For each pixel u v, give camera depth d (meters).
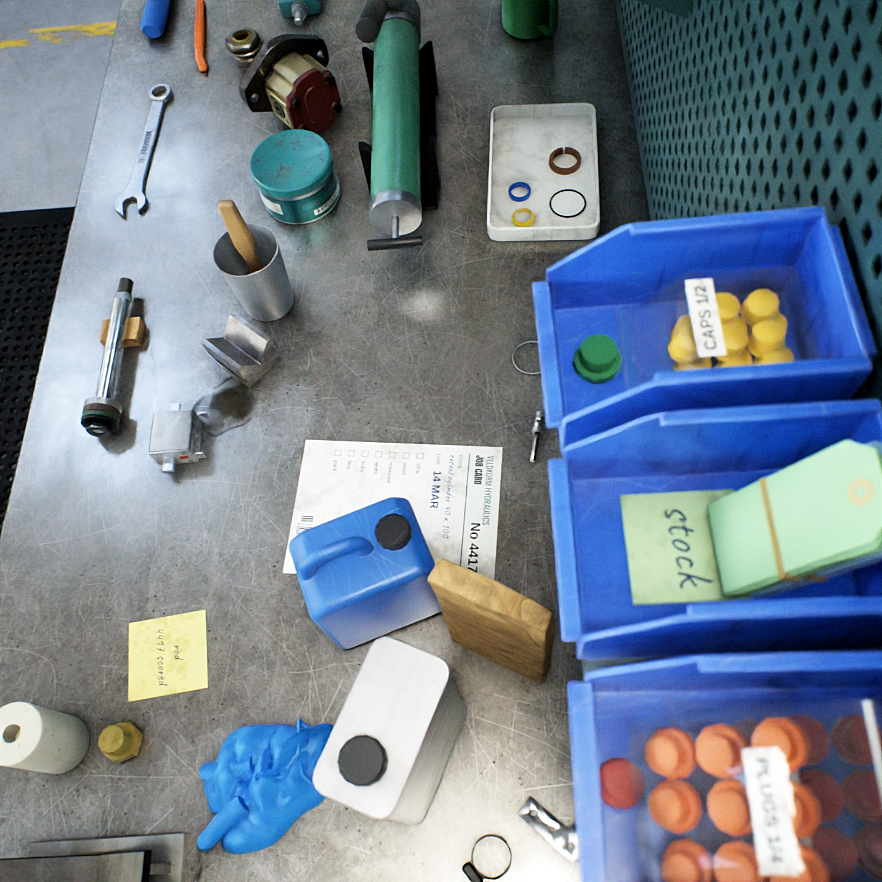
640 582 0.427
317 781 0.566
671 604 0.423
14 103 2.517
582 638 0.382
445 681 0.587
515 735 0.742
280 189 0.971
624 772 0.378
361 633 0.755
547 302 0.474
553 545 0.816
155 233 1.042
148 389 0.941
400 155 0.916
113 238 1.045
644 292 0.495
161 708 0.782
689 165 0.770
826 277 0.433
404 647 0.600
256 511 0.862
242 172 1.074
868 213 0.408
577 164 1.013
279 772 0.725
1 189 2.363
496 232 0.973
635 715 0.401
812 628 0.367
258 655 0.795
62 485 0.897
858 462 0.360
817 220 0.440
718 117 0.664
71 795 0.755
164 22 1.196
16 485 0.902
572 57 1.110
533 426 0.866
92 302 1.003
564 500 0.421
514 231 0.969
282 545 0.843
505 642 0.666
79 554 0.859
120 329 0.949
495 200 1.010
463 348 0.926
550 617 0.588
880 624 0.363
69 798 0.754
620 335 0.495
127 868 0.672
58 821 0.746
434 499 0.849
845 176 0.434
